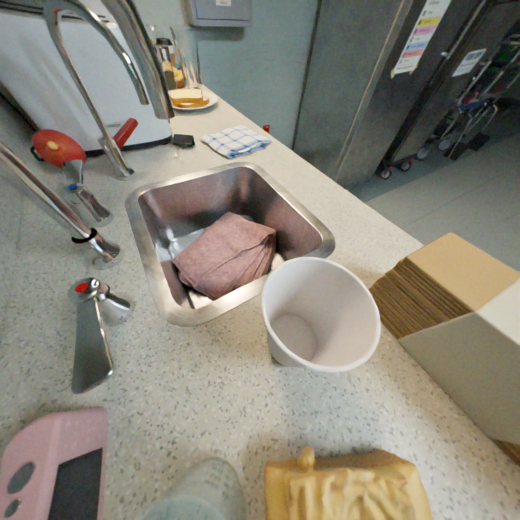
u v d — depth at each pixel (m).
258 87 1.507
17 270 0.278
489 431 0.192
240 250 0.442
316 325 0.228
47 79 0.360
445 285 0.176
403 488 0.148
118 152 0.384
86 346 0.170
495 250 1.600
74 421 0.154
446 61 1.485
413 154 2.149
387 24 1.091
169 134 0.513
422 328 0.209
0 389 0.200
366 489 0.133
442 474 0.179
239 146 0.504
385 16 1.088
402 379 0.219
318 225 0.359
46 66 0.352
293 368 0.219
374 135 1.573
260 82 1.490
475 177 2.258
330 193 0.423
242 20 1.144
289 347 0.223
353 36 1.235
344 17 1.243
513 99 3.514
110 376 0.160
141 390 0.202
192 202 0.472
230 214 0.516
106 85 0.393
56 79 0.364
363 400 0.205
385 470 0.155
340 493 0.130
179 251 0.496
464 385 0.193
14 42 0.329
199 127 0.596
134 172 0.424
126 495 0.163
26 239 0.311
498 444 0.192
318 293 0.198
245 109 1.568
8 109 0.475
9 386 0.202
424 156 2.383
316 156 1.824
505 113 3.331
